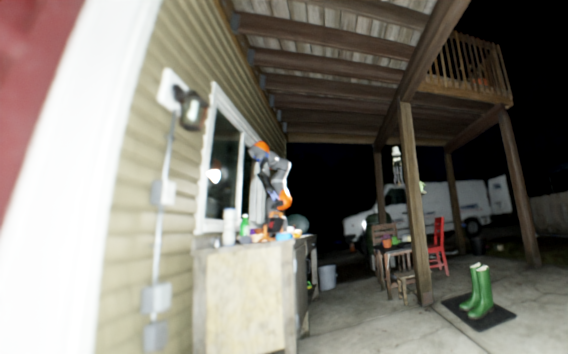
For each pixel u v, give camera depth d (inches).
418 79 84.80
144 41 31.36
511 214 445.20
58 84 23.43
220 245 53.46
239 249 46.24
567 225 195.29
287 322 46.94
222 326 41.83
